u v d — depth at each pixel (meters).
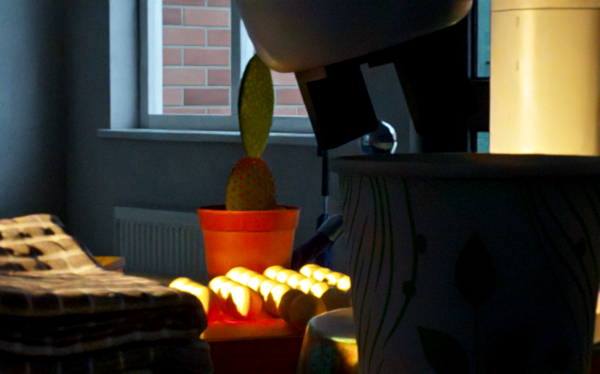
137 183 5.511
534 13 0.915
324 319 0.599
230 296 0.720
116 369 0.545
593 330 0.438
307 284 0.747
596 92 0.915
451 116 0.423
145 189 5.475
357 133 0.457
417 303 0.420
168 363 0.557
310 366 0.570
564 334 0.423
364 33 0.409
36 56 5.768
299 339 0.671
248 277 0.777
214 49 6.206
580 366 0.431
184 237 5.156
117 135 5.532
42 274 0.591
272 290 0.726
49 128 5.814
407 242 0.418
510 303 0.415
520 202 0.411
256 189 0.972
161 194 5.403
